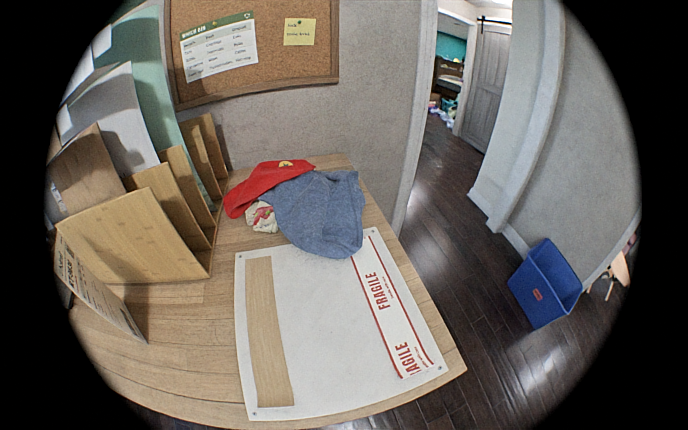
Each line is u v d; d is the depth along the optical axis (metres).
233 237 0.381
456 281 1.229
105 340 0.133
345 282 0.312
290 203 0.416
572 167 0.784
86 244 0.163
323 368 0.208
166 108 0.243
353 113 0.592
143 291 0.253
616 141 0.353
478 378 0.695
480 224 1.634
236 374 0.190
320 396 0.177
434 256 1.402
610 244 0.463
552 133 0.895
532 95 0.960
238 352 0.212
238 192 0.487
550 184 1.006
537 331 0.798
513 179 1.264
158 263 0.249
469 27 2.038
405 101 0.605
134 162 0.206
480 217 1.702
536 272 0.874
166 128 0.260
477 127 2.763
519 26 0.747
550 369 0.522
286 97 0.508
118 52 0.114
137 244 0.213
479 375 0.708
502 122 1.344
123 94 0.140
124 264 0.224
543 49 0.668
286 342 0.234
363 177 0.757
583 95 0.519
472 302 1.093
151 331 0.200
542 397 0.382
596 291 0.781
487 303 1.067
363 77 0.525
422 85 0.568
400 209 0.912
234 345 0.225
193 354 0.196
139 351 0.160
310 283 0.309
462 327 0.973
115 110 0.142
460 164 2.460
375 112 0.607
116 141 0.167
